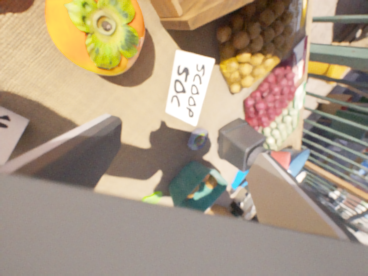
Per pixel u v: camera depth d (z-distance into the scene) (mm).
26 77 154
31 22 140
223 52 252
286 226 63
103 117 76
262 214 78
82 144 52
